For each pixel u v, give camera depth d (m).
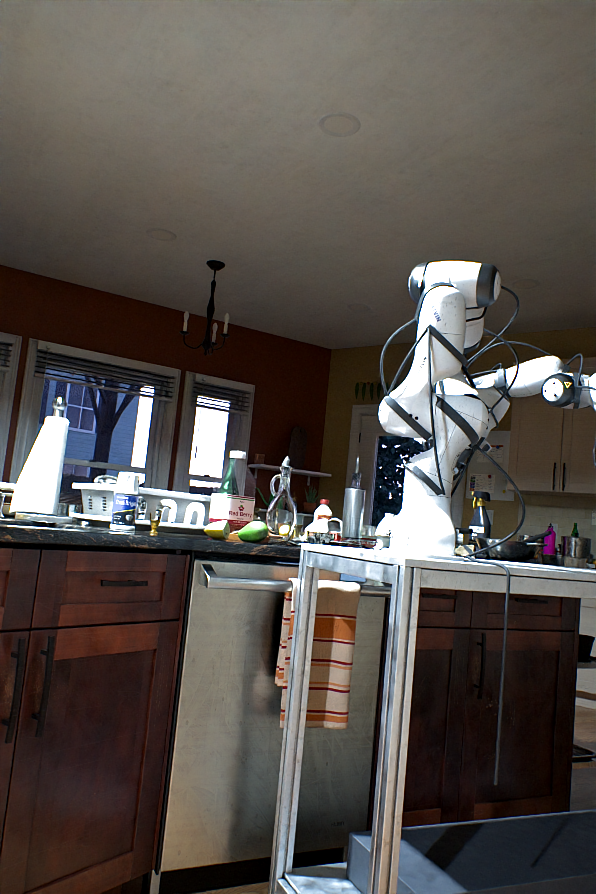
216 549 1.792
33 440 5.420
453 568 1.395
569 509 5.274
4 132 3.365
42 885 1.466
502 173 3.297
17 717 1.405
